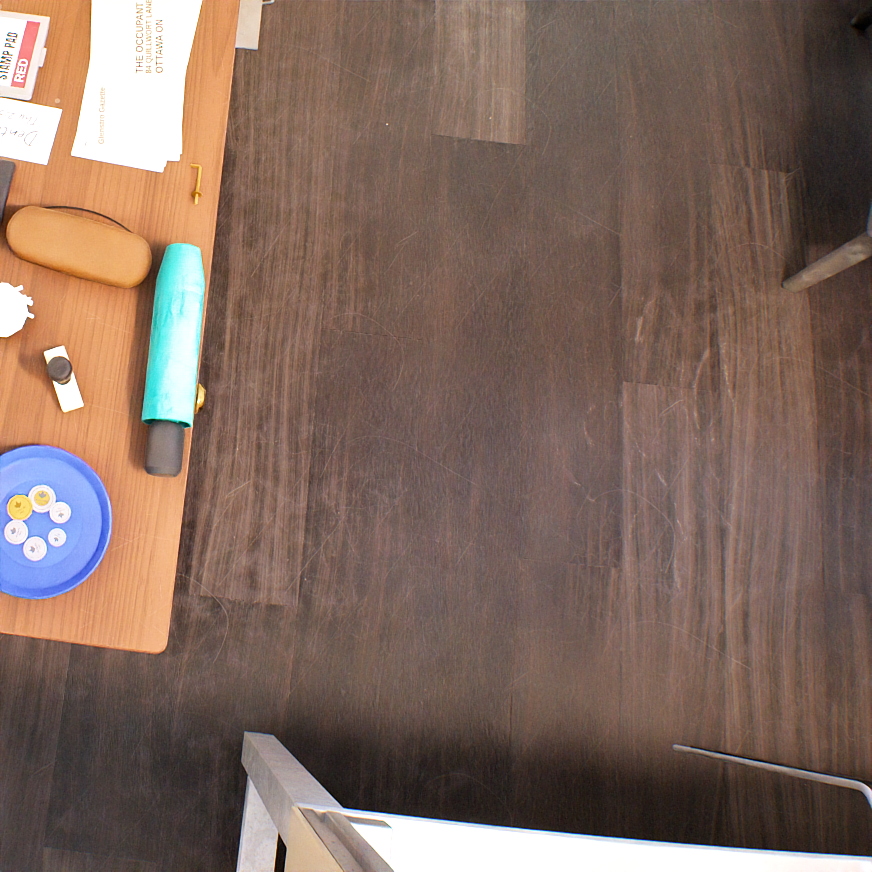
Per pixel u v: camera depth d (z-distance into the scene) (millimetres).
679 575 1758
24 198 1149
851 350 1872
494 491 1817
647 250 1947
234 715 1715
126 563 1024
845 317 1892
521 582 1766
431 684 1719
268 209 1997
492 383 1878
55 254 1090
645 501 1801
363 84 2075
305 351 1907
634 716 1688
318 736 1699
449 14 2120
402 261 1956
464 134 2034
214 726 1710
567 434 1843
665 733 1677
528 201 1986
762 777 1647
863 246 1678
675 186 1986
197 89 1185
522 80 2068
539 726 1690
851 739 1658
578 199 1984
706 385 1862
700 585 1751
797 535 1770
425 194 1997
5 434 1068
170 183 1149
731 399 1852
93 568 999
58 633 1005
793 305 1904
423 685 1719
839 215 1957
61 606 1013
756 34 2089
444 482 1825
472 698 1709
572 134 2027
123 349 1092
